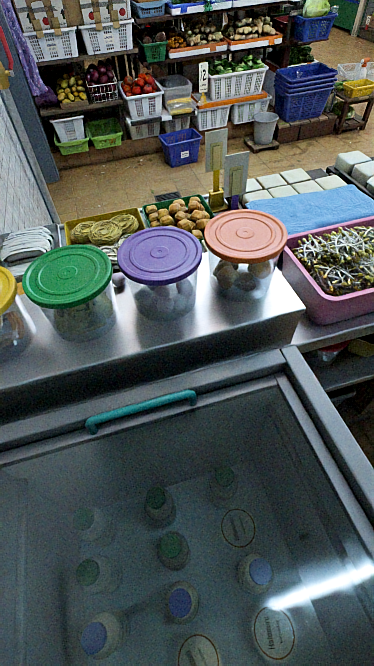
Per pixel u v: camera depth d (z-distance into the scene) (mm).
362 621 512
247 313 591
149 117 2686
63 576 681
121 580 770
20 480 590
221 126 2951
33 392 561
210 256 693
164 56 2484
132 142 2913
